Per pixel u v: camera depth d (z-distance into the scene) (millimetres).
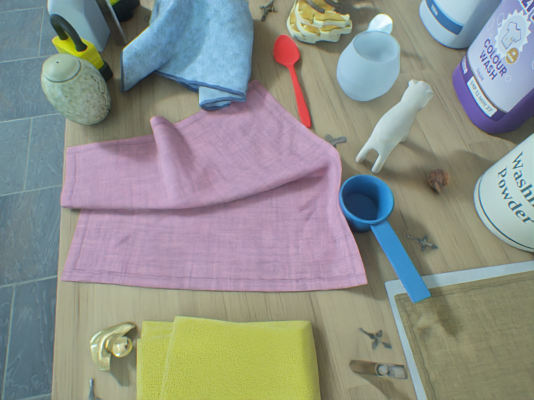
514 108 353
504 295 314
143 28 469
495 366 289
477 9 399
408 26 471
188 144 384
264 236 340
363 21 475
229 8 404
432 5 445
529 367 289
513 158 307
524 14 311
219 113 406
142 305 313
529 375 287
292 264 329
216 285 320
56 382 287
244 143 386
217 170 369
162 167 367
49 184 1404
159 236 339
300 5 445
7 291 1220
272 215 350
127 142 386
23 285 1229
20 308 1195
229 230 342
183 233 341
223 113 406
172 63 429
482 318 306
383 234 308
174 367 280
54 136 1505
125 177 364
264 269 327
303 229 344
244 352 285
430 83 427
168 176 351
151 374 280
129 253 333
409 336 299
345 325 306
